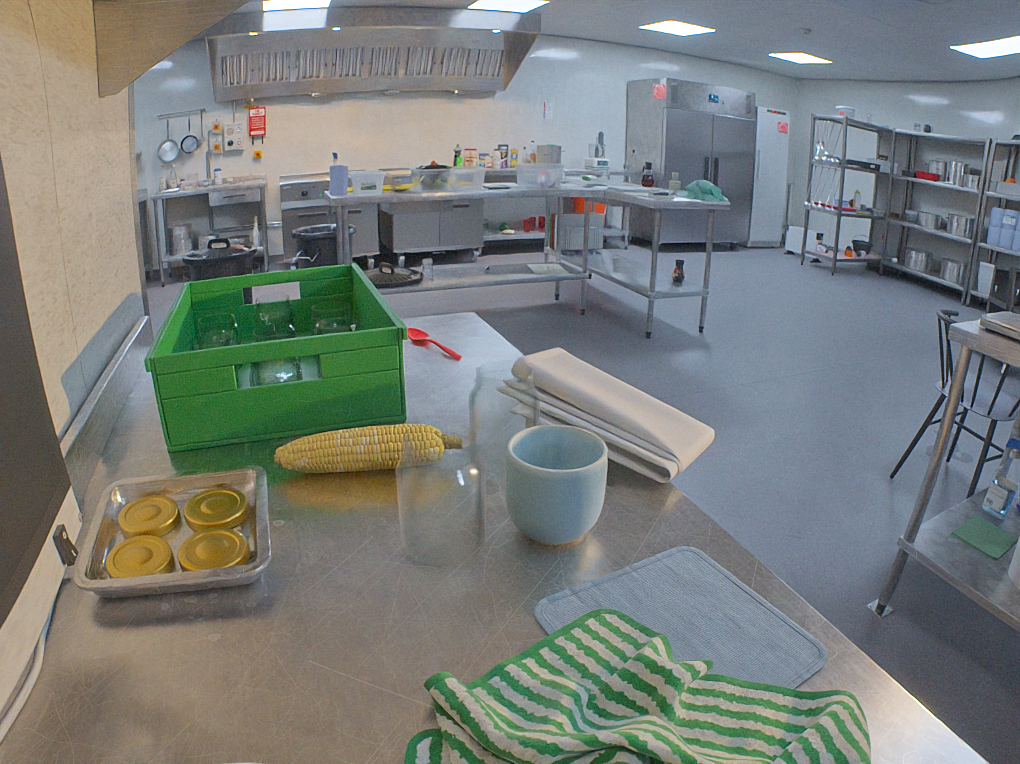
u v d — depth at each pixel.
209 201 5.240
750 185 6.949
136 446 0.668
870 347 3.918
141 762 0.289
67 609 0.399
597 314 4.459
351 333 0.698
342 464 0.623
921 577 1.674
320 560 0.502
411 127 6.222
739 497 2.211
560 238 4.635
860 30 4.084
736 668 0.384
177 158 5.440
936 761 0.291
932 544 1.431
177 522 0.525
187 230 5.395
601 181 4.880
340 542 0.527
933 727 0.312
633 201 3.769
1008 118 4.917
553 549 0.527
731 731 0.329
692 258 6.660
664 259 6.529
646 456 0.620
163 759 0.293
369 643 0.415
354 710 0.354
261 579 0.471
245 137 5.637
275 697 0.357
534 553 0.522
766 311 4.684
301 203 5.296
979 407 1.883
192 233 5.492
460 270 4.377
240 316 1.013
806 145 7.845
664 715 0.335
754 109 6.617
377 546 0.525
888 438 2.623
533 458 0.573
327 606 0.449
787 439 2.644
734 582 0.473
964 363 1.260
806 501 2.163
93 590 0.397
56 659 0.351
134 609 0.414
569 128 6.832
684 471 2.400
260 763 0.304
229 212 5.846
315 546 0.520
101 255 0.785
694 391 3.158
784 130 7.083
